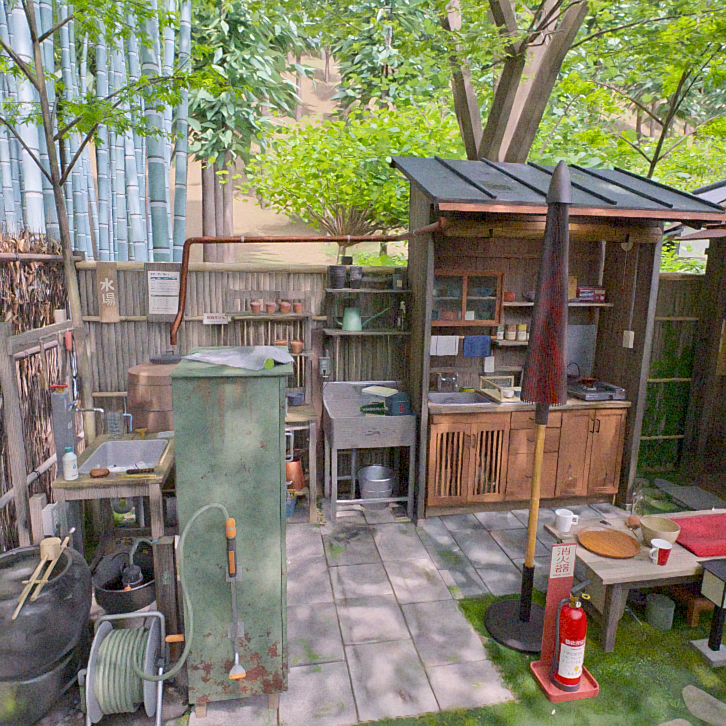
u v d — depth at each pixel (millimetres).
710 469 4751
